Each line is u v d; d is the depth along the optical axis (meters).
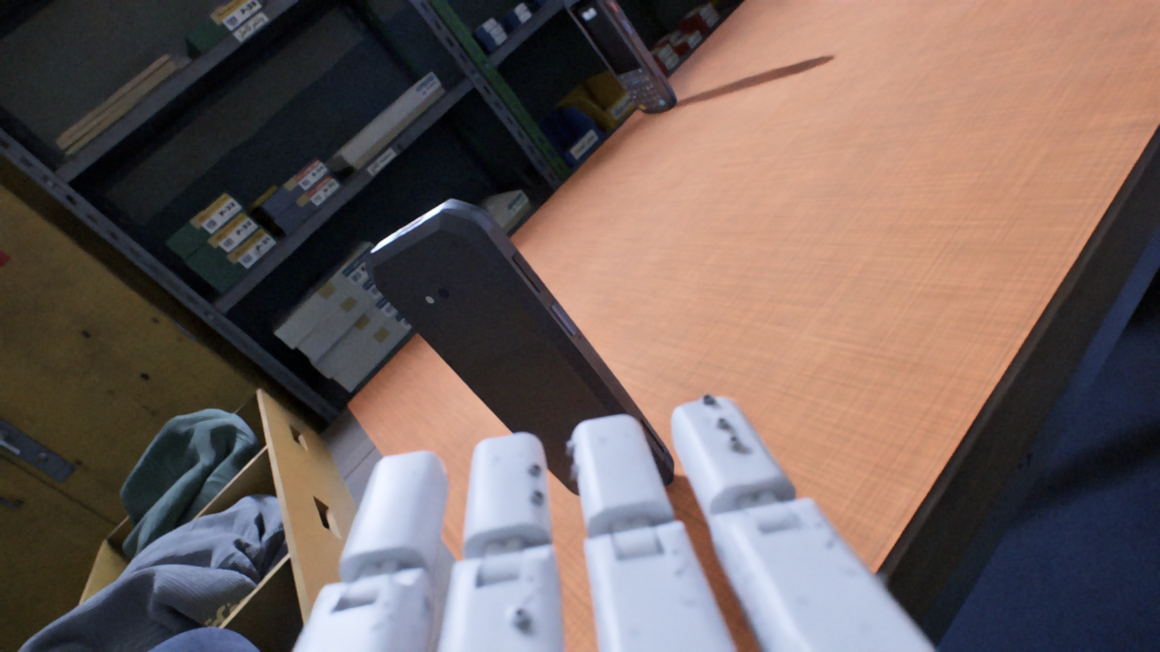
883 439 0.287
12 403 1.280
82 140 1.299
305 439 0.667
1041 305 0.285
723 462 0.101
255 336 1.883
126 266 1.532
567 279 0.645
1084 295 0.292
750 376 0.372
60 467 1.336
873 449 0.286
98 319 1.332
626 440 0.112
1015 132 0.380
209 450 0.579
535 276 0.285
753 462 0.100
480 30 1.664
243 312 1.867
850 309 0.360
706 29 2.043
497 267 0.273
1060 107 0.370
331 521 0.477
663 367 0.433
